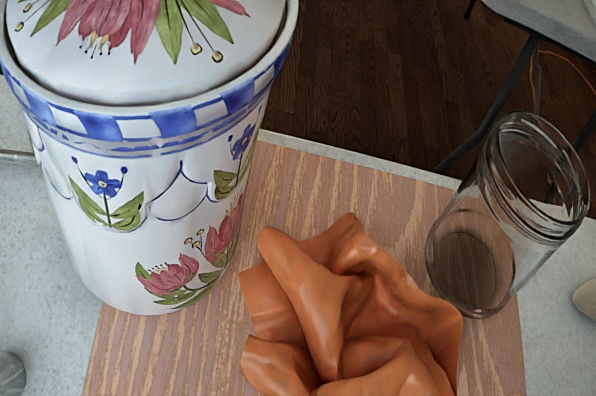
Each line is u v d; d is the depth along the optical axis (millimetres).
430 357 348
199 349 356
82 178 229
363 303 386
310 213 442
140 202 243
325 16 1868
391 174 488
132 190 235
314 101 1600
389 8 2010
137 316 357
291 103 1573
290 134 1503
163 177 234
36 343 324
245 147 270
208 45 209
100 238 274
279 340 332
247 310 381
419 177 496
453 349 354
